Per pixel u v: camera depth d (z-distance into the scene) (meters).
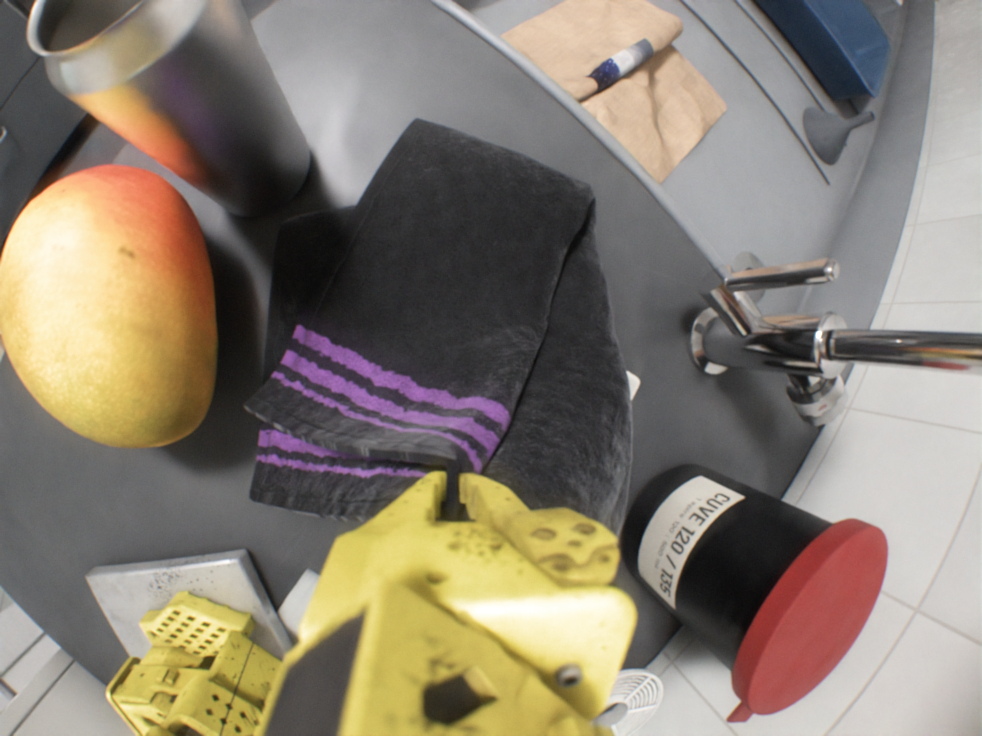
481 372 0.215
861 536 0.137
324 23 0.206
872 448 0.263
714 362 0.268
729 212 0.417
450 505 0.148
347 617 0.051
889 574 0.187
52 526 0.188
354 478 0.193
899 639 0.150
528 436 0.202
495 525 0.114
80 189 0.106
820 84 0.451
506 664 0.054
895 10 0.444
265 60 0.120
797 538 0.160
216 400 0.216
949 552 0.154
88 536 0.196
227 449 0.219
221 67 0.092
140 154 0.188
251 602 0.210
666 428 0.280
